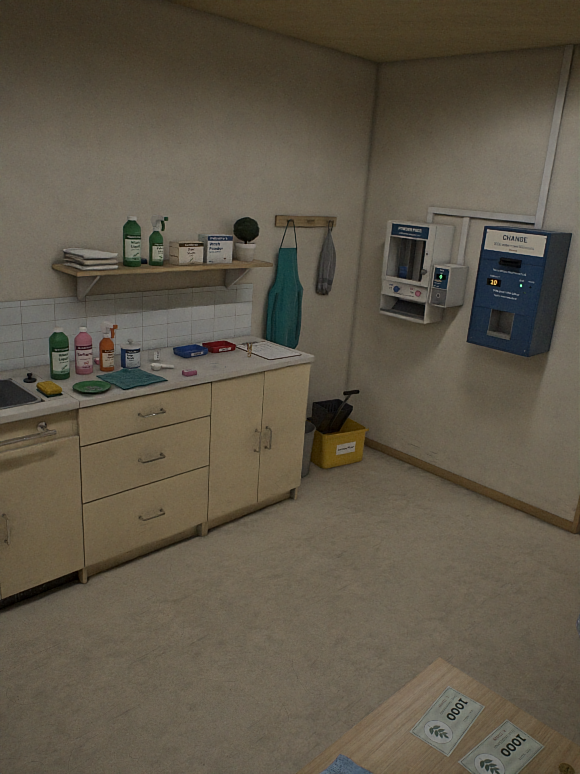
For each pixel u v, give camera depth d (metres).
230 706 2.134
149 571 2.836
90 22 2.583
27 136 2.534
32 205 2.622
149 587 2.725
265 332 3.762
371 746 1.066
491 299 3.284
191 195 3.149
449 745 1.077
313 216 3.761
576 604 2.813
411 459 4.142
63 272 2.795
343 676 2.303
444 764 1.041
